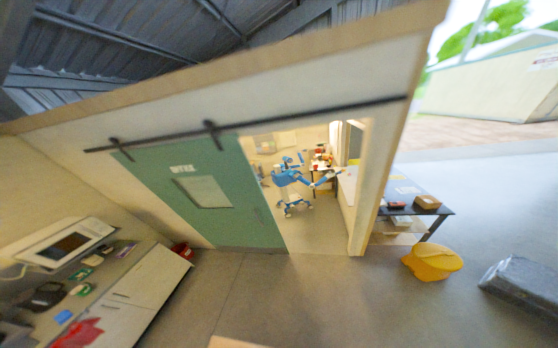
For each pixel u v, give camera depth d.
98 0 1.229
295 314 1.520
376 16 0.557
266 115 0.878
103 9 1.324
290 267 1.968
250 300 1.702
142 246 1.673
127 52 1.850
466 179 2.966
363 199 1.226
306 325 1.431
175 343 1.476
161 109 0.940
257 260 2.142
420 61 0.636
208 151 1.061
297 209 3.018
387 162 0.979
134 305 1.483
